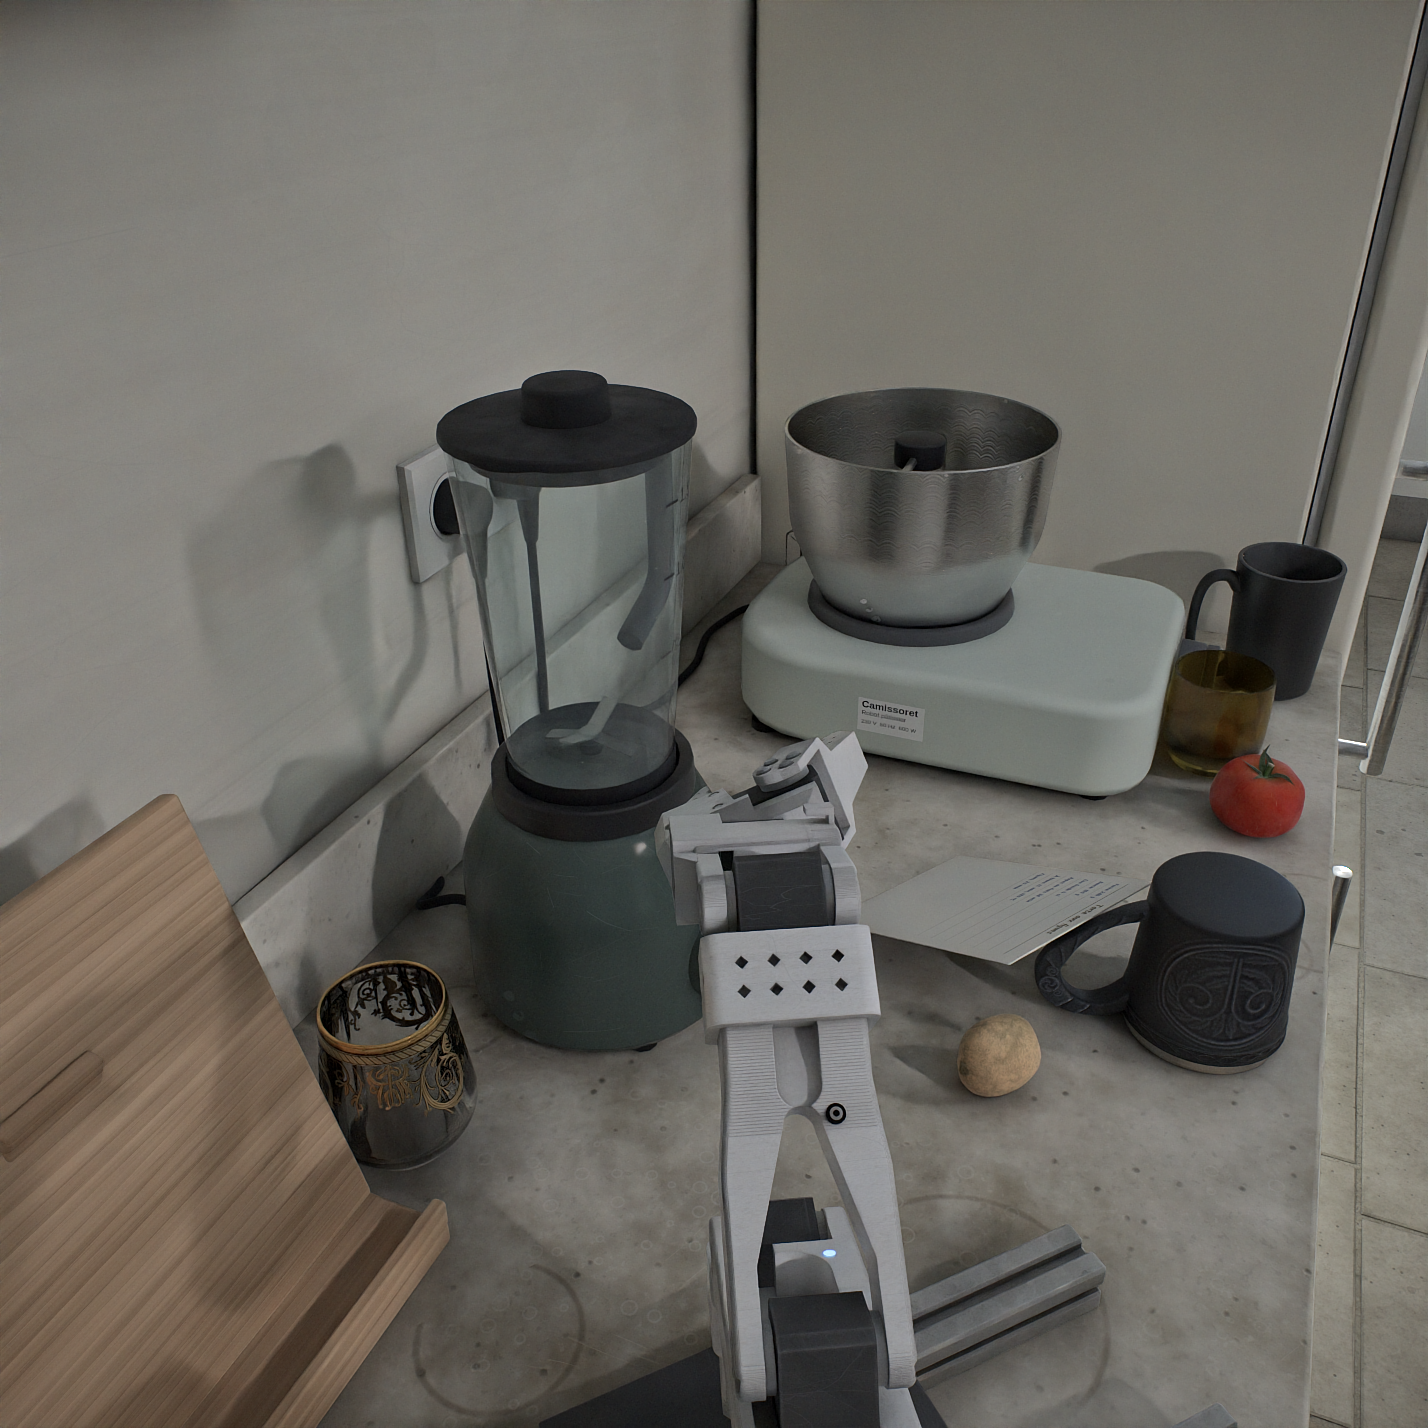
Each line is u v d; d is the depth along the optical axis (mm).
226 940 620
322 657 815
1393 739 2830
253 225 693
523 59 891
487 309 909
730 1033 397
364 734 870
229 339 693
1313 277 1117
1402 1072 1993
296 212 721
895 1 1147
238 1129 621
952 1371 612
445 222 846
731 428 1359
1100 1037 807
